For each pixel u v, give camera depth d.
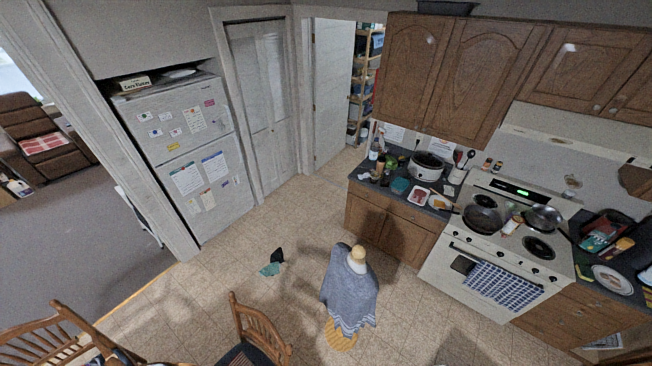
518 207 1.843
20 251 2.447
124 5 1.309
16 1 1.021
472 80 1.432
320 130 3.234
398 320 2.015
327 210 2.991
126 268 2.327
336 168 3.690
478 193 1.958
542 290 1.486
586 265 1.452
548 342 1.791
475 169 1.946
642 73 1.045
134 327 1.931
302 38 2.327
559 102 1.255
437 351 1.848
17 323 1.935
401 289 2.224
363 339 1.901
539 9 1.326
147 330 1.917
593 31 1.064
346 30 2.831
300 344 1.865
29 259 2.379
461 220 1.726
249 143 2.468
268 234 2.683
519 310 1.665
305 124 2.960
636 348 1.513
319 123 3.141
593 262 1.479
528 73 1.280
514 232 1.650
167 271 2.309
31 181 3.064
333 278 1.260
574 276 1.401
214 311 2.039
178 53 1.617
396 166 2.207
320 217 2.898
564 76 1.193
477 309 2.009
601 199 1.617
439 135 1.731
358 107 3.726
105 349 1.269
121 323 1.952
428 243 1.982
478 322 2.017
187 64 2.146
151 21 1.431
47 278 2.232
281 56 2.433
